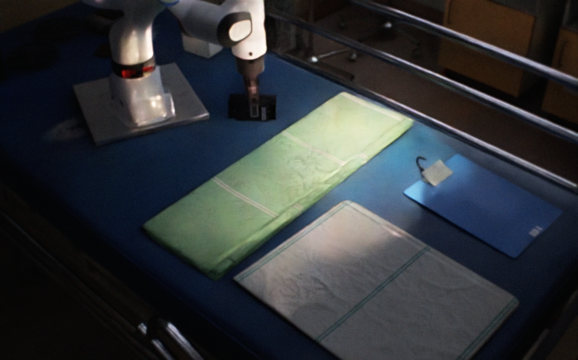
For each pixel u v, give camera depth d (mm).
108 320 1612
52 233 1836
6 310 2339
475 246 1564
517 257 1535
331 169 1756
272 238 1577
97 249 1612
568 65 3039
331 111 1964
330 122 1922
